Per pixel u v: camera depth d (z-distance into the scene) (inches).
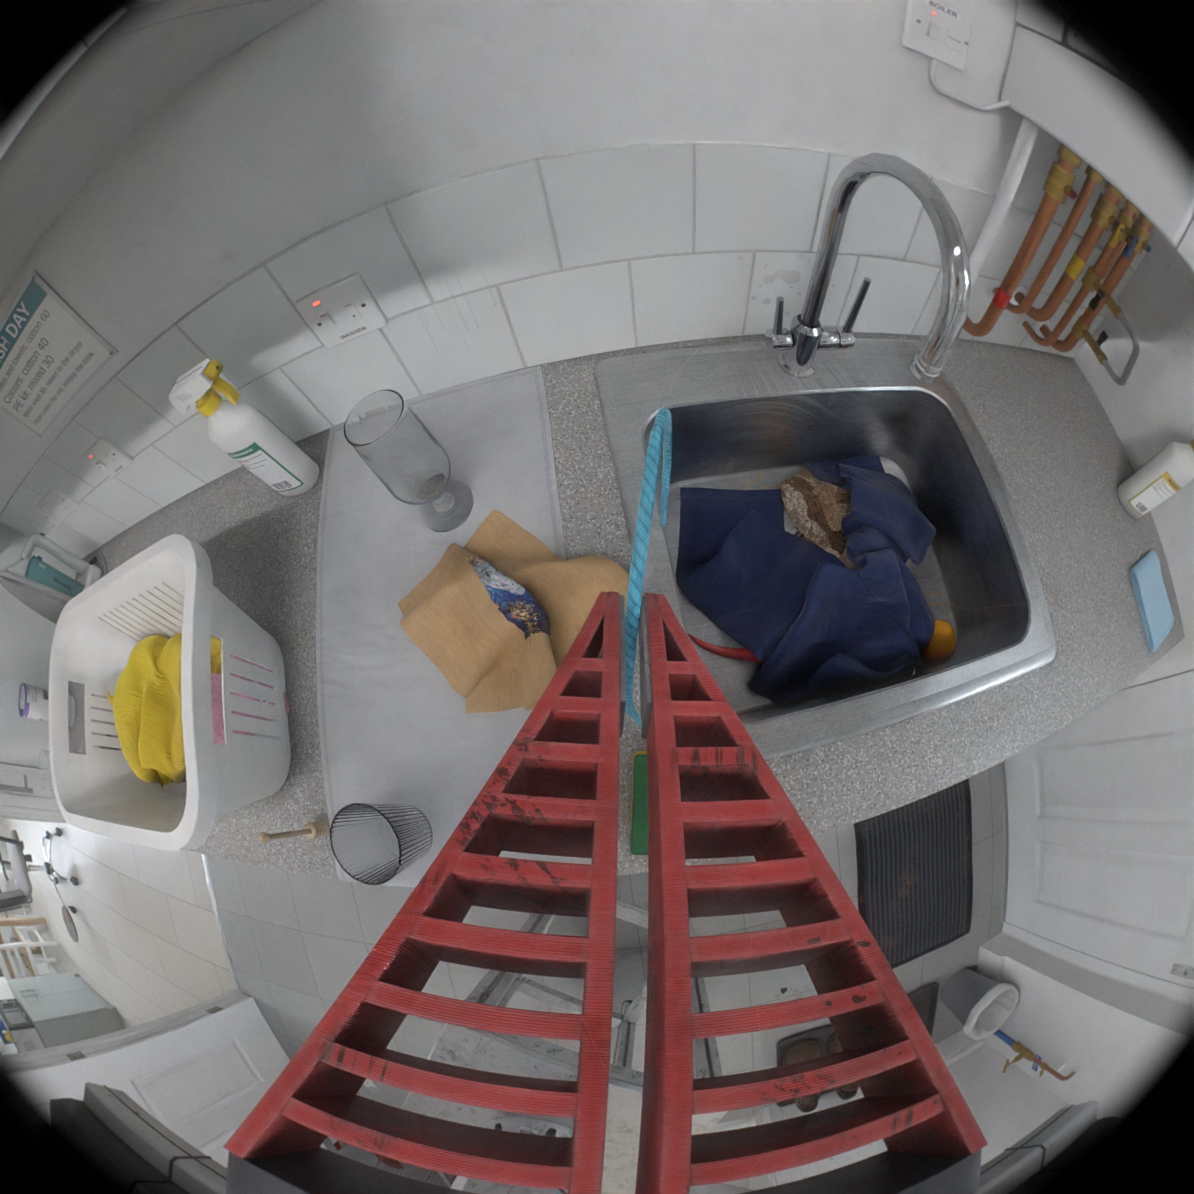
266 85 5.70
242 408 17.18
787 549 24.67
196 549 14.32
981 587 20.27
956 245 7.37
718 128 11.06
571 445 21.78
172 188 7.59
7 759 14.96
